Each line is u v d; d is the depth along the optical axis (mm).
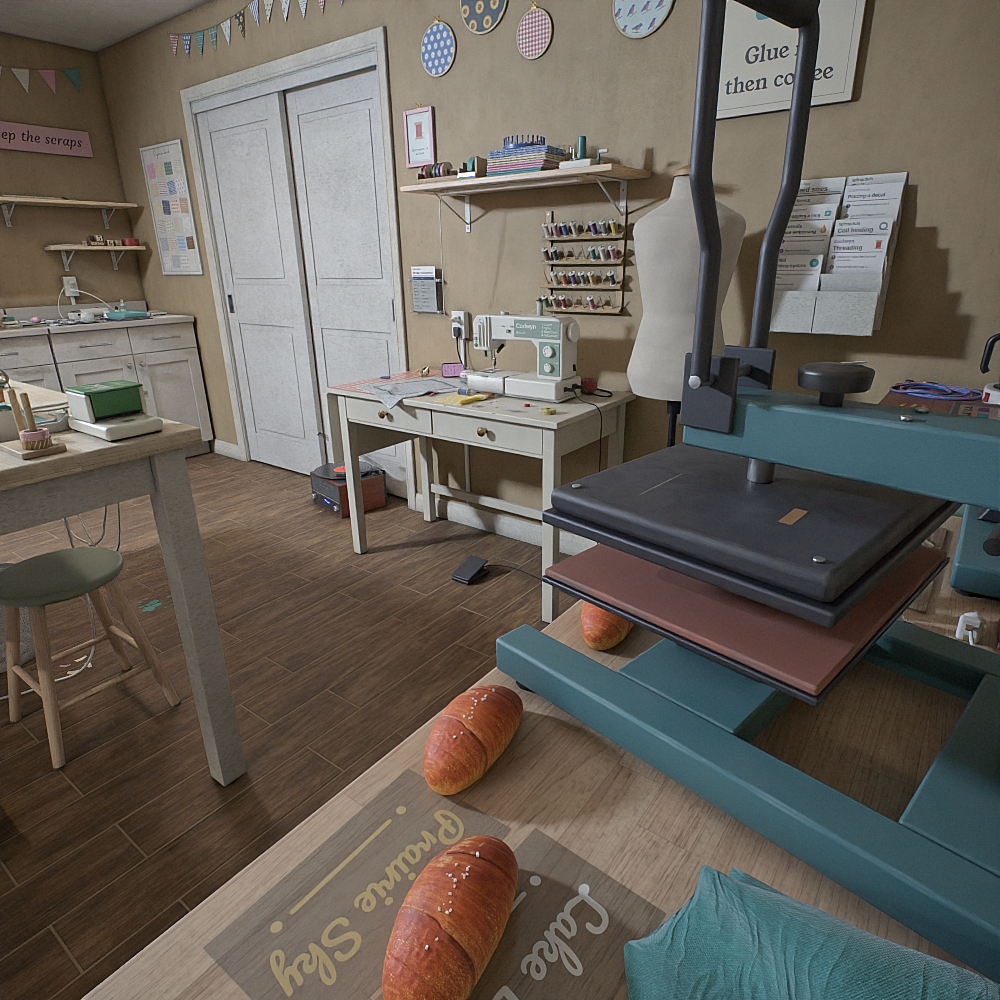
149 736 1764
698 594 546
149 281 4306
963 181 1673
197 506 3435
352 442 2667
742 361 595
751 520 491
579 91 2208
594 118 2203
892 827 434
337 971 400
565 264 2427
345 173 3053
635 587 559
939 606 798
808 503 522
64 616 2377
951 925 384
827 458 502
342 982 394
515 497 2908
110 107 3987
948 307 1767
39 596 1574
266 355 3781
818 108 1815
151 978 398
